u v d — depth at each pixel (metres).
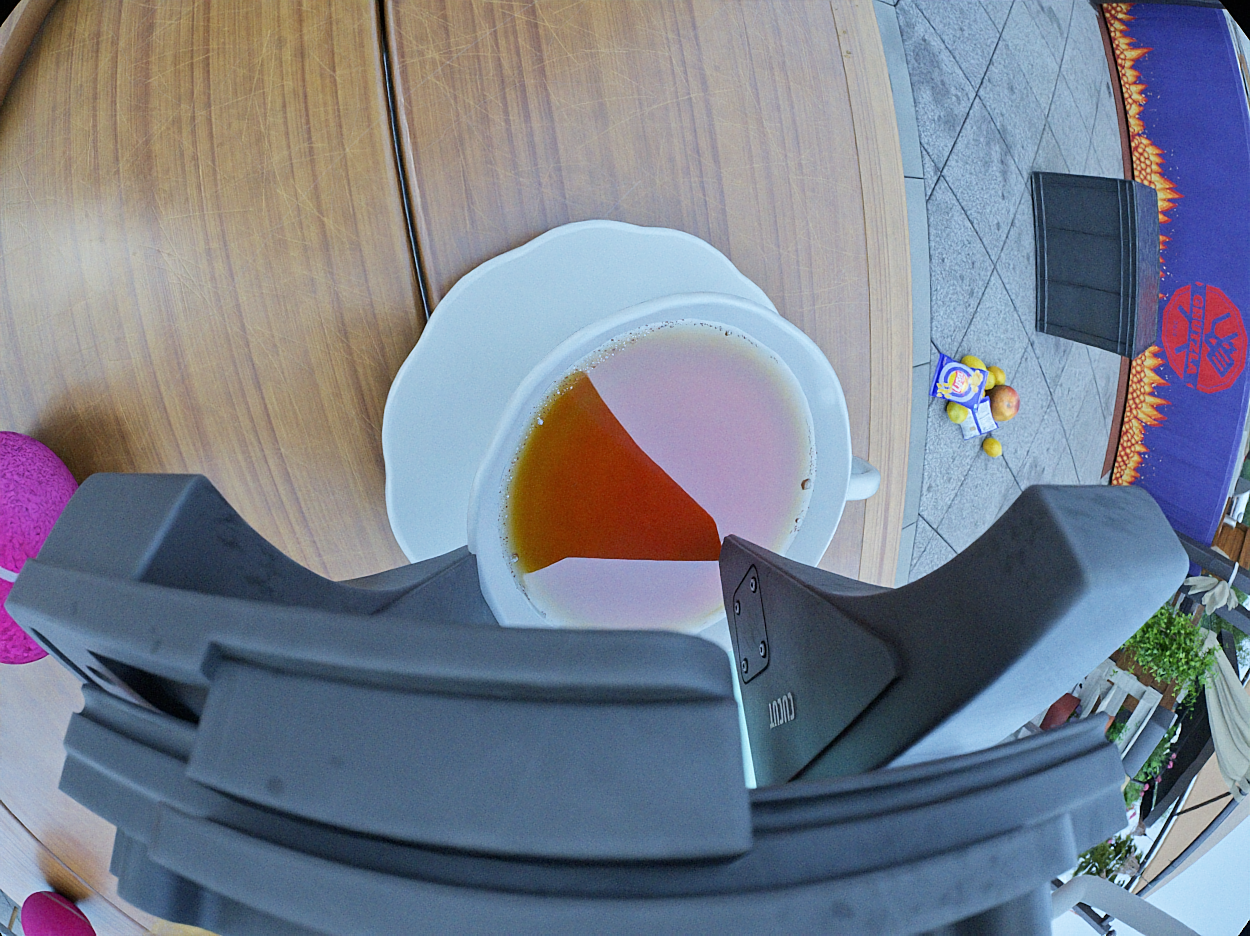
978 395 1.324
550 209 0.150
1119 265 1.129
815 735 0.078
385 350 0.146
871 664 0.062
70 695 0.126
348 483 0.155
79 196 0.085
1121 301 1.167
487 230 0.145
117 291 0.103
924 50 0.992
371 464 0.156
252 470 0.141
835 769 0.071
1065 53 1.210
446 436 0.152
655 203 0.161
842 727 0.068
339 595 0.059
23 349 0.091
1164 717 1.757
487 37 0.121
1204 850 1.542
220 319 0.122
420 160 0.130
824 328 0.204
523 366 0.158
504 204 0.144
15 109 0.056
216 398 0.129
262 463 0.142
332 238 0.129
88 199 0.087
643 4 0.132
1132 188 0.957
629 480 0.133
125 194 0.094
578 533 0.133
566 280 0.148
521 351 0.156
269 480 0.144
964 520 1.712
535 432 0.119
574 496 0.129
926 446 1.467
